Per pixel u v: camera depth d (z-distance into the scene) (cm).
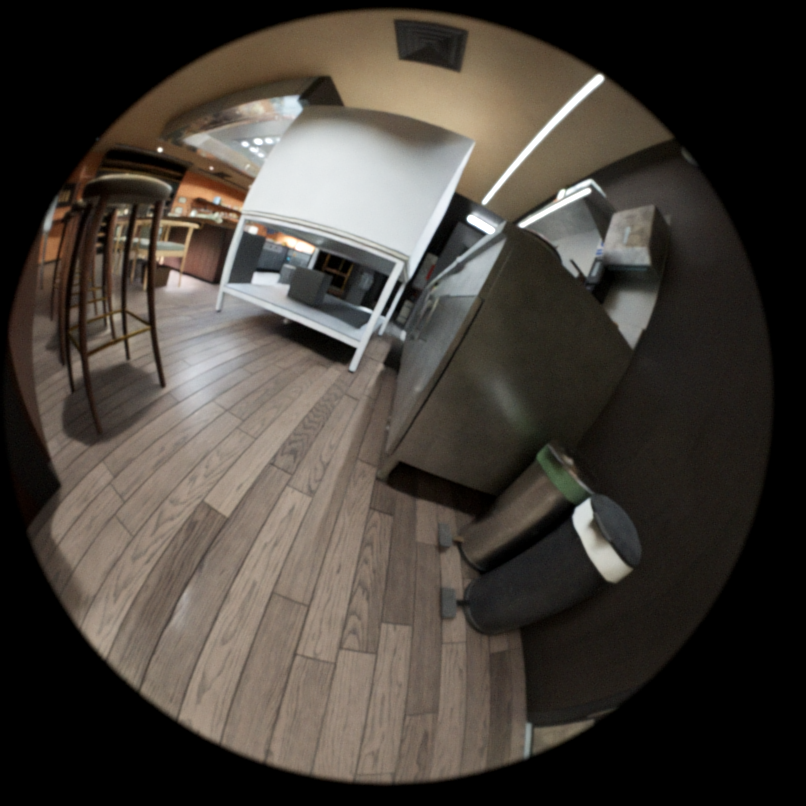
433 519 70.8
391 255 110.3
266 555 38.0
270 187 88.5
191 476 42.1
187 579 21.8
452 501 82.8
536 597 27.5
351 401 115.2
